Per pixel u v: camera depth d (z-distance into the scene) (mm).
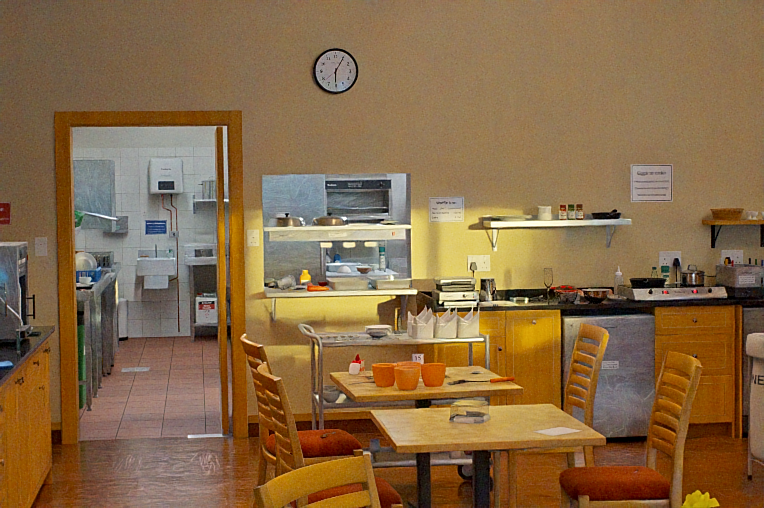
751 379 7685
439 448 5129
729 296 9193
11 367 6054
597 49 9425
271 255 11637
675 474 5459
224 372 9244
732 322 8945
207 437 9228
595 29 9417
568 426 5447
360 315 9289
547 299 9142
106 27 8974
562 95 9407
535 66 9372
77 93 8968
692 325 8908
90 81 8976
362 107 9225
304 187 11648
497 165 9368
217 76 9085
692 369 5569
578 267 9479
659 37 9481
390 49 9232
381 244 12615
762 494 7367
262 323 9201
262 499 3356
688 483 7655
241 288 9156
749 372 7726
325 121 9196
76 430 9067
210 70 9077
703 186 9573
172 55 9039
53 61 8938
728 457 8350
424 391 6404
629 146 9488
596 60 9428
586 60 9418
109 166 12219
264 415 6500
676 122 9525
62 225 8979
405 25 9239
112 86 8996
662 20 9478
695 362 5532
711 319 8923
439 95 9292
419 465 6766
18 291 6908
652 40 9475
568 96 9413
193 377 12094
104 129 15171
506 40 9337
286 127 9162
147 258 15202
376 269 12432
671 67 9502
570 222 9189
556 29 9380
